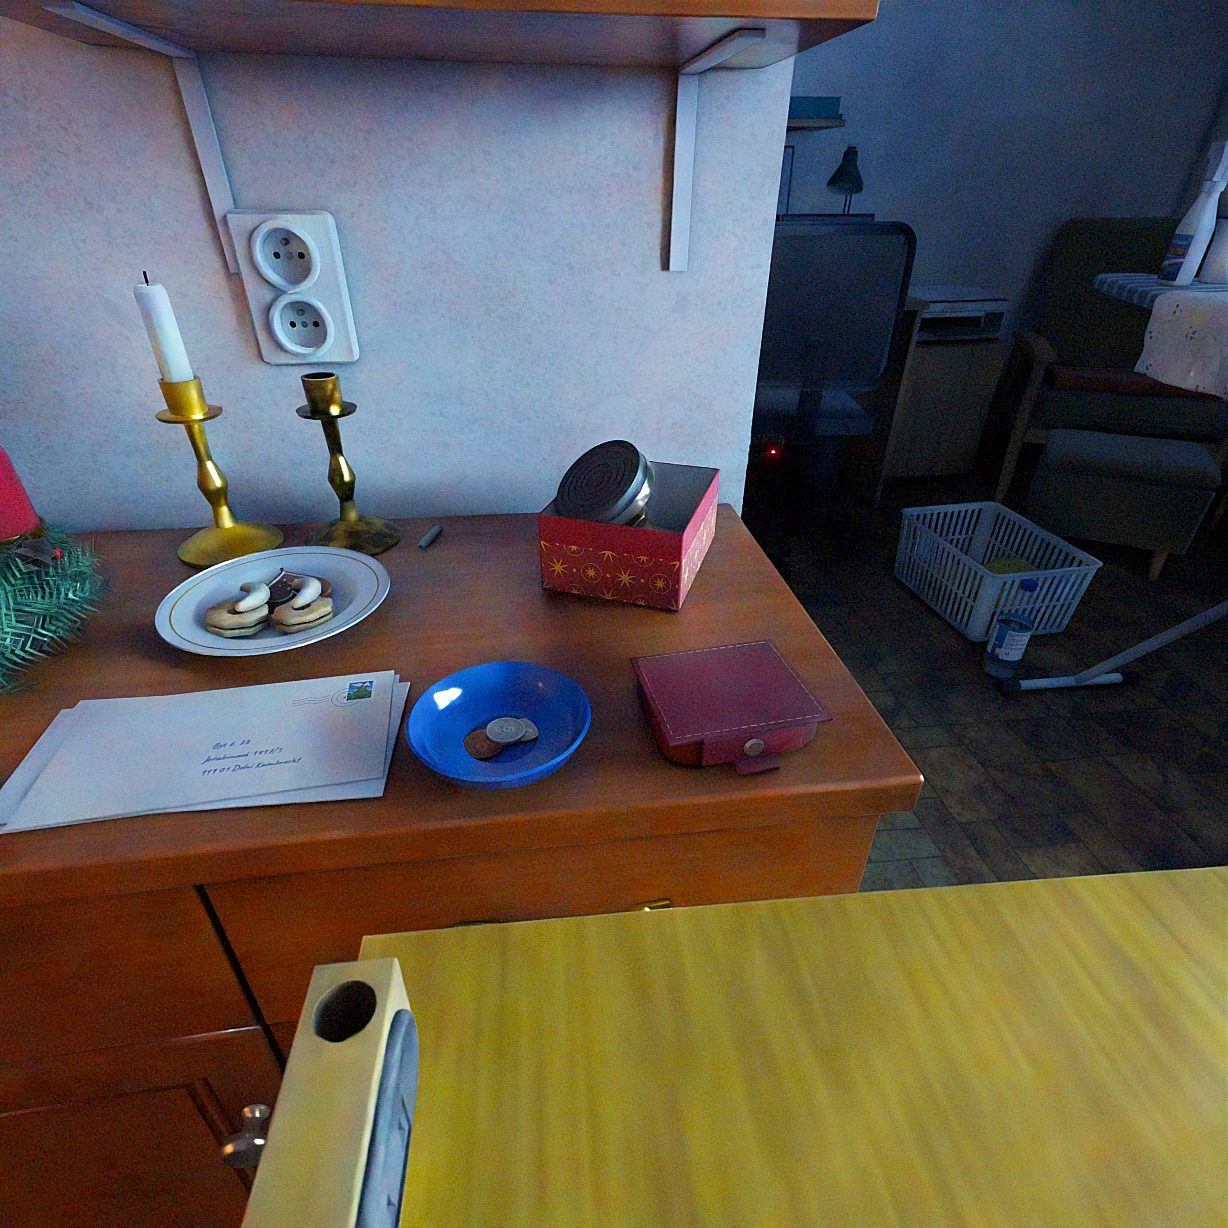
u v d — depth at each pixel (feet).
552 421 2.226
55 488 2.143
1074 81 8.627
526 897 1.376
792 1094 0.542
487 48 1.546
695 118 1.842
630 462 1.738
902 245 5.833
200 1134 1.704
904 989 0.612
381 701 1.437
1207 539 8.197
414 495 2.295
